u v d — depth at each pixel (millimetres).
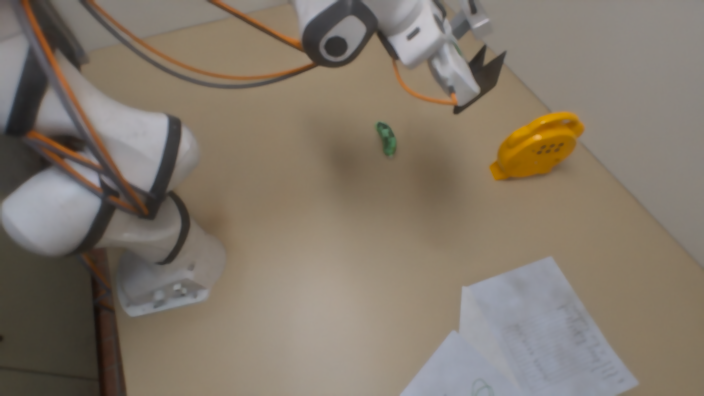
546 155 870
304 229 857
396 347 732
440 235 860
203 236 726
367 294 784
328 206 890
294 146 980
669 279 823
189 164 543
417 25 499
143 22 1147
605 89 900
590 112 958
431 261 827
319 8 482
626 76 843
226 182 916
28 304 1025
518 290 798
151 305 749
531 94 1108
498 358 727
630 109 861
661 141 824
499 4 1108
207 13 1209
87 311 1292
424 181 936
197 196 893
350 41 500
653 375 721
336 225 865
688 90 742
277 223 863
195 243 686
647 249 859
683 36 718
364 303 774
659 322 774
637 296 801
